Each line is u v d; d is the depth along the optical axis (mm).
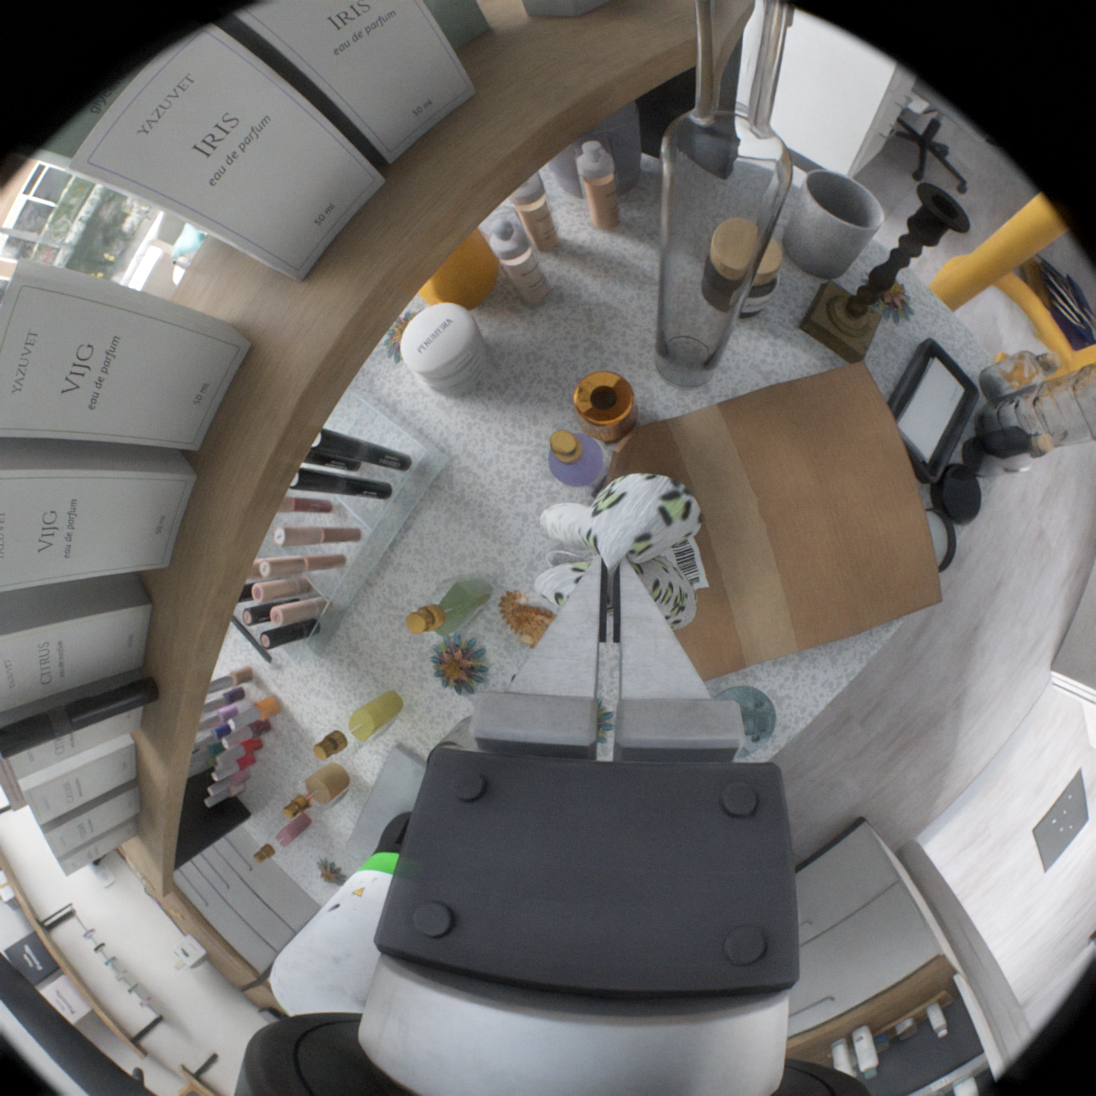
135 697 187
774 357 258
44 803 155
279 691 470
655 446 287
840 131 402
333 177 90
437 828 63
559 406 317
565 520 194
